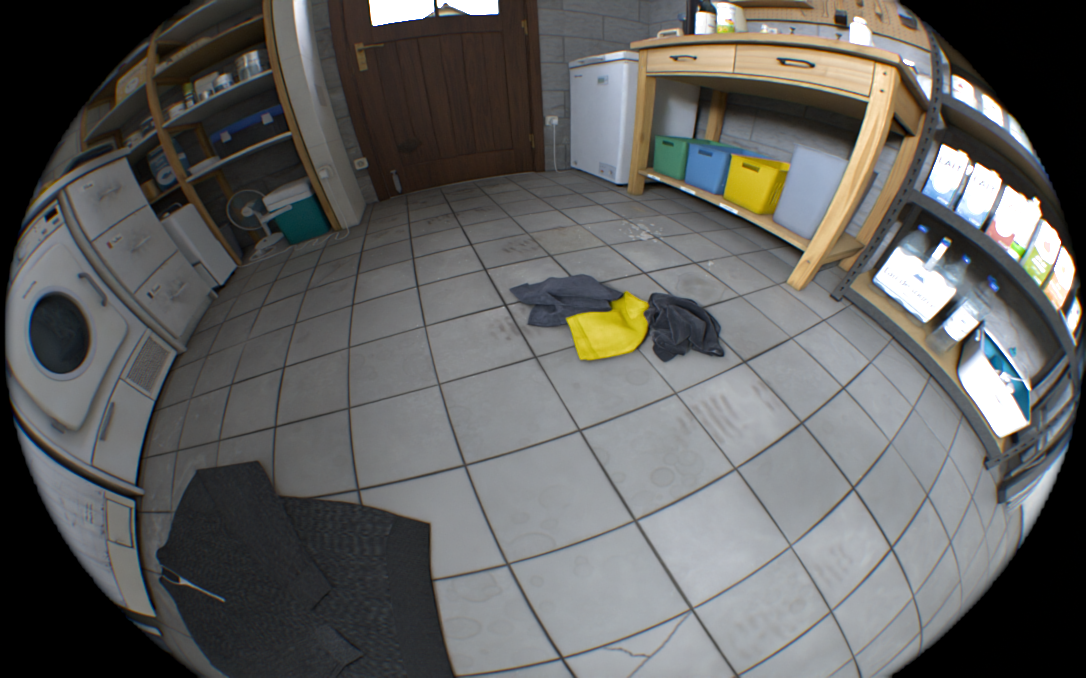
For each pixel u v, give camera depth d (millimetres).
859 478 350
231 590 197
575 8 802
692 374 568
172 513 275
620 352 602
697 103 1072
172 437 421
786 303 724
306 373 593
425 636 226
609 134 1232
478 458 461
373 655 180
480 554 341
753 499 372
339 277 890
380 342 660
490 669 191
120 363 364
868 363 549
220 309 825
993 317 331
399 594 276
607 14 856
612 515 383
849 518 300
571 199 1288
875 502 304
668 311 631
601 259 881
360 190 1396
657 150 1103
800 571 257
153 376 494
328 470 429
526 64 1088
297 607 218
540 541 358
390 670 163
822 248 629
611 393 547
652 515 377
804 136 779
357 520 360
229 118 687
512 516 388
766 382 540
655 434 481
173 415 470
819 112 642
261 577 242
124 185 293
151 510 253
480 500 407
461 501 405
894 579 162
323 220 1170
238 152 694
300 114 707
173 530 241
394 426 503
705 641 203
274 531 311
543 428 501
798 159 595
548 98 1309
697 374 567
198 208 759
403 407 533
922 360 476
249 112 729
